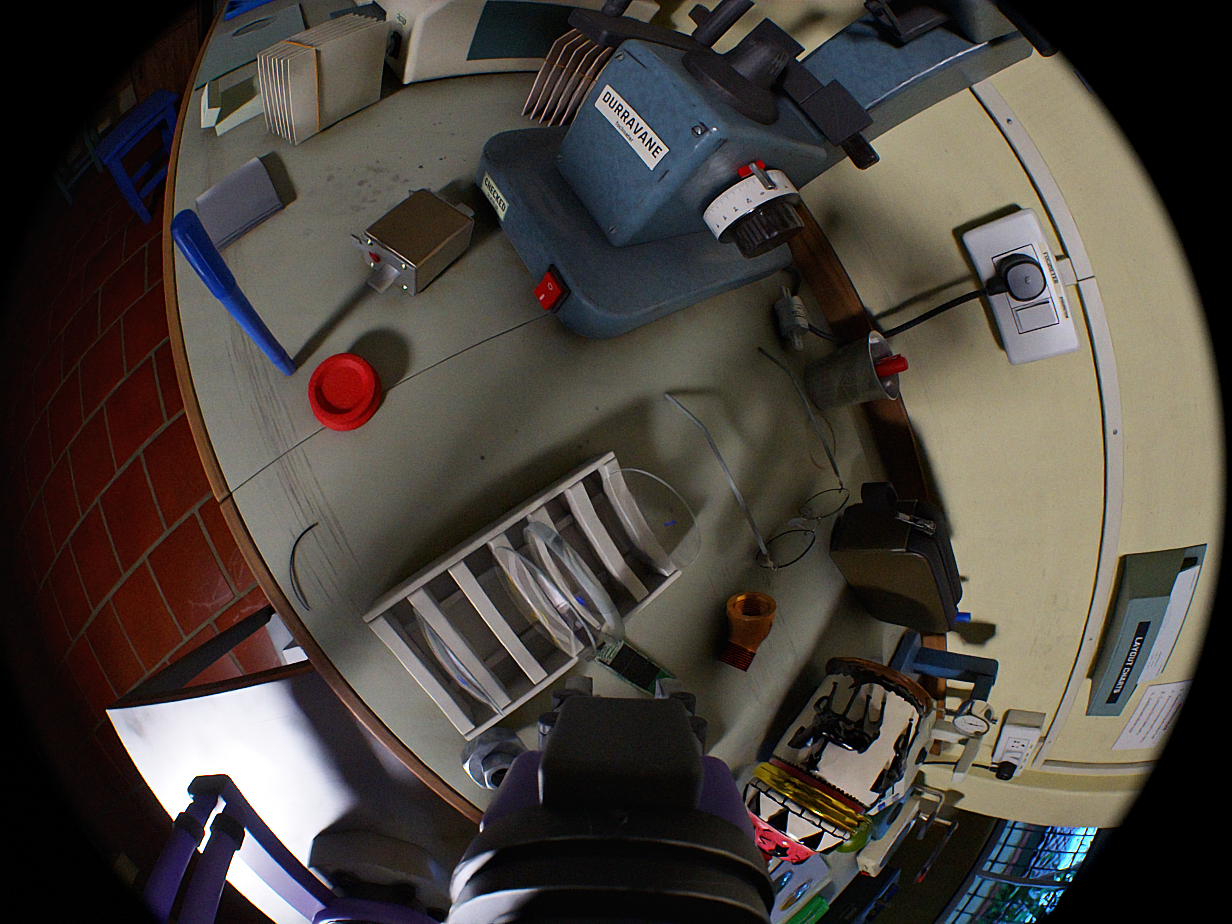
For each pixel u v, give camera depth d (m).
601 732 0.071
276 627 0.550
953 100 0.111
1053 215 0.096
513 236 0.208
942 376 0.300
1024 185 0.110
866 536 0.284
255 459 0.153
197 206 0.117
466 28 0.148
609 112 0.139
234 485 0.146
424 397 0.197
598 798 0.056
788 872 0.300
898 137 0.188
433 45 0.152
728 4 0.090
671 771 0.057
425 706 0.179
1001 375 0.236
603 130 0.151
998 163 0.120
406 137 0.195
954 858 0.633
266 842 0.103
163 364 0.576
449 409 0.203
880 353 0.297
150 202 0.434
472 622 0.192
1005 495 0.278
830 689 0.256
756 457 0.297
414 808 0.222
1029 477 0.242
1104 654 0.127
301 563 0.160
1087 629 0.168
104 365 0.435
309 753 0.194
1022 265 0.136
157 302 0.543
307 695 0.205
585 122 0.154
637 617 0.239
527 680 0.188
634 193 0.167
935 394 0.317
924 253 0.247
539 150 0.194
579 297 0.198
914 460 0.365
